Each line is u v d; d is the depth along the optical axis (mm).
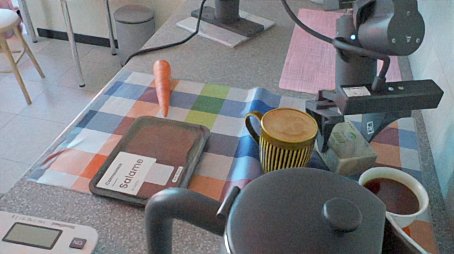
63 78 2510
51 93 2373
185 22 1023
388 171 541
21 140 2026
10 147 1982
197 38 970
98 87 2442
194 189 576
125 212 539
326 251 240
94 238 483
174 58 886
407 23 466
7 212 510
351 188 285
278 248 241
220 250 279
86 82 2482
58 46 2850
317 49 942
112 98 752
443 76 670
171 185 561
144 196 543
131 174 575
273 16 1095
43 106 2266
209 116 717
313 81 825
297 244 243
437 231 532
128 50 2502
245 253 241
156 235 321
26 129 2097
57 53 2767
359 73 537
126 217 532
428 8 834
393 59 915
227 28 991
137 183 562
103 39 2832
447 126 612
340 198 250
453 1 688
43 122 2149
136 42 2465
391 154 652
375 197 283
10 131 2080
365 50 458
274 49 938
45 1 2775
